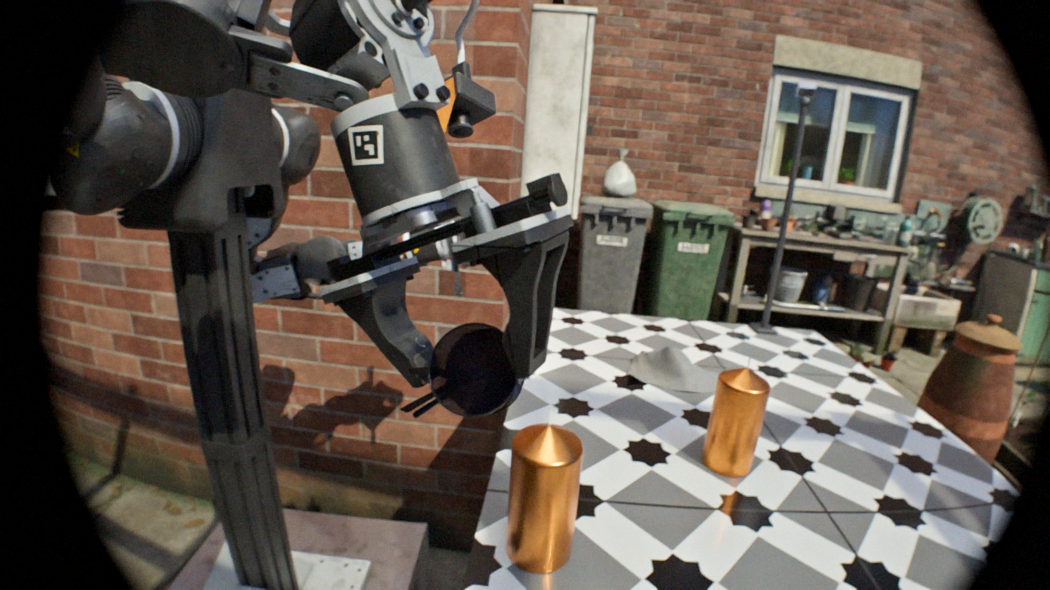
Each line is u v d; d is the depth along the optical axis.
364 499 1.324
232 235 0.478
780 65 3.294
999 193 3.370
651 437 0.681
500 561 0.440
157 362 1.257
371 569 0.735
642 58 3.348
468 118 0.281
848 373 0.966
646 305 3.429
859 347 3.065
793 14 3.174
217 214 0.412
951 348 1.707
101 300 1.218
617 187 3.029
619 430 0.693
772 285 1.175
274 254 0.650
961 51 3.105
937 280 3.587
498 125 1.021
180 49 0.168
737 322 3.828
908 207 3.476
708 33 3.261
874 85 3.310
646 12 3.255
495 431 1.229
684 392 0.833
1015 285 3.134
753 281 3.735
